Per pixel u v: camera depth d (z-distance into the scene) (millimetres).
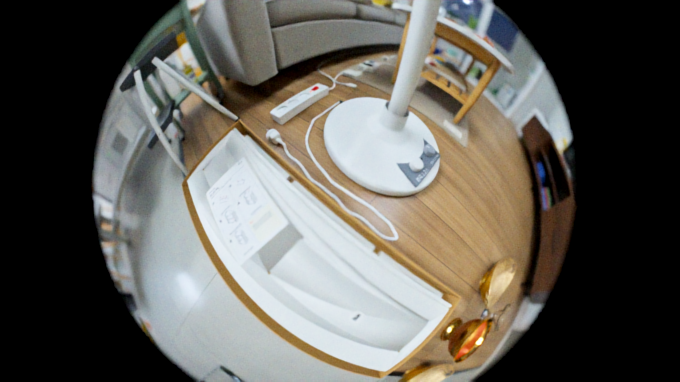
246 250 220
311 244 231
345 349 141
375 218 301
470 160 371
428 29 82
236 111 456
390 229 291
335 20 325
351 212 300
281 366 123
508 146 455
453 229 283
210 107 505
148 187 316
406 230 289
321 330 163
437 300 174
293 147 371
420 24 81
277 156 298
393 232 284
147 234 217
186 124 476
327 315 178
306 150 367
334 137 337
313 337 155
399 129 295
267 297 187
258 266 211
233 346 129
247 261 212
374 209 302
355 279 207
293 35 297
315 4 206
